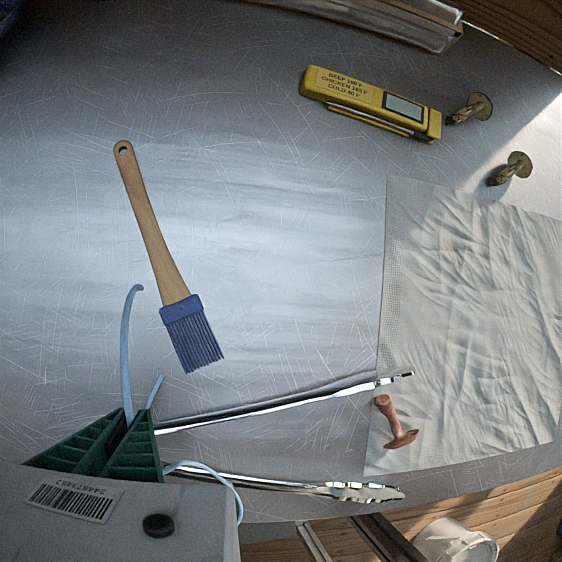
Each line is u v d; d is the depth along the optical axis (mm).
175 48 335
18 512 57
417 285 388
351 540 1322
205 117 342
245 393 346
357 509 369
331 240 368
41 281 304
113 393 317
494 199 418
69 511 61
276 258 355
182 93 337
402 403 382
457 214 403
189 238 337
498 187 421
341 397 367
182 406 332
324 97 358
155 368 327
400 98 368
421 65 401
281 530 1005
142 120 328
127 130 324
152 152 330
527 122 442
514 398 421
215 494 75
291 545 1265
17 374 295
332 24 376
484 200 413
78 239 313
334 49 375
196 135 340
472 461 405
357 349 372
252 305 349
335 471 364
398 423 362
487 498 1485
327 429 363
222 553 57
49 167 306
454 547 1176
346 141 374
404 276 384
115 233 322
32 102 299
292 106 362
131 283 324
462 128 411
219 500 73
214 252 342
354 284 372
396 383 380
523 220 429
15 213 297
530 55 477
